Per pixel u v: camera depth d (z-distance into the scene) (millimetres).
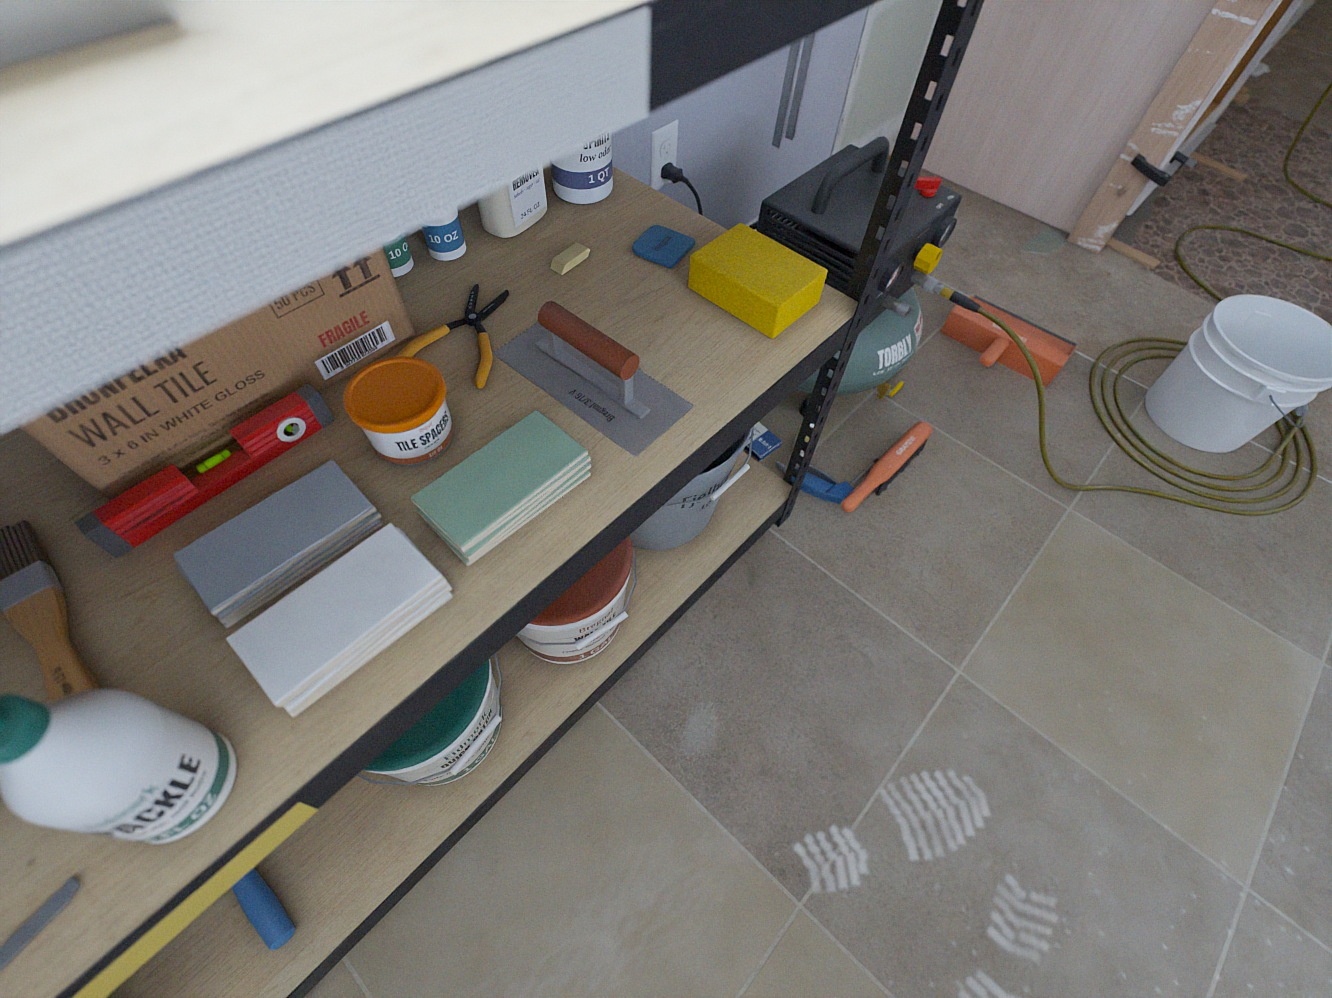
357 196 247
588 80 294
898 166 680
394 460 641
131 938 430
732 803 946
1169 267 1720
